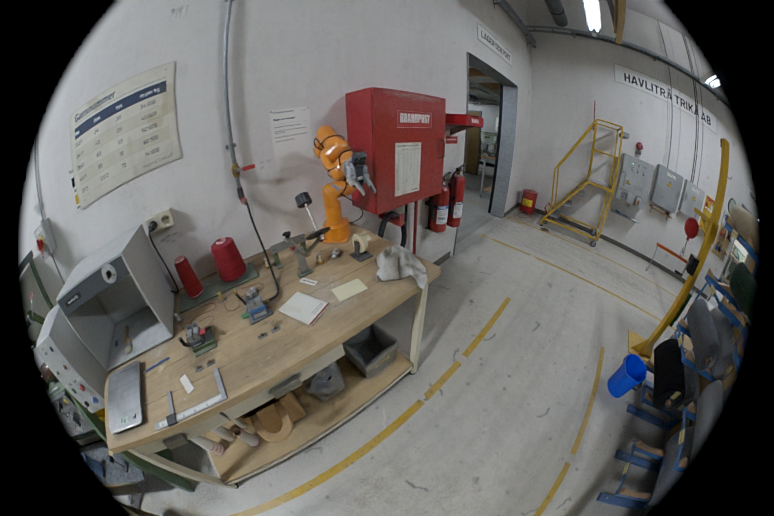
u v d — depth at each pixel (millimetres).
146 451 192
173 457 516
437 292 2056
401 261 842
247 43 559
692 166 949
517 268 2324
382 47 995
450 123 1443
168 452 475
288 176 1004
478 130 5775
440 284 2153
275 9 529
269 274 878
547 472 611
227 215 855
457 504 591
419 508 598
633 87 1376
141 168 478
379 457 878
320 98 933
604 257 2419
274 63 696
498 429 951
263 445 749
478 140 5922
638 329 1255
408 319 1787
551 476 576
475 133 5889
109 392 207
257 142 827
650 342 923
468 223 3350
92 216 330
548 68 2421
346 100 1020
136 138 410
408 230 1833
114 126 297
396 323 1753
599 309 1623
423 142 1227
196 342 502
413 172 1267
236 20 453
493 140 7835
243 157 811
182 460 537
